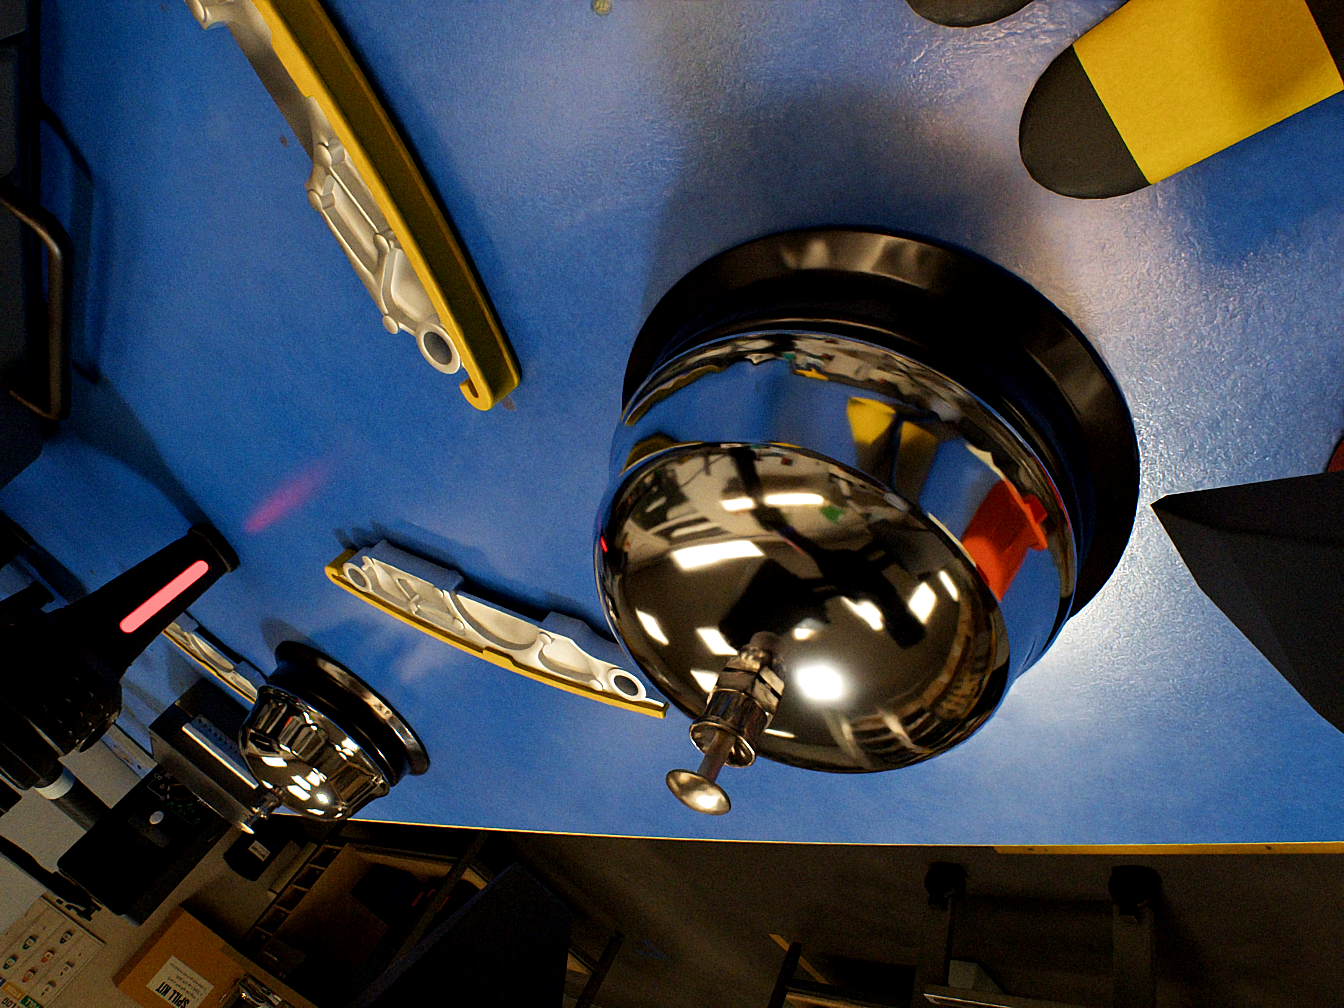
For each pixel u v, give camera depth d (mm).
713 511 84
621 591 97
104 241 183
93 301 205
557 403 143
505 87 107
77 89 151
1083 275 88
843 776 178
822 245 98
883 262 95
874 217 96
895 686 83
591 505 157
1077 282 89
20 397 224
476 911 77
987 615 81
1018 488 85
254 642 326
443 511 185
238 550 267
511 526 175
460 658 233
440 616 208
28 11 134
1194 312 85
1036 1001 1267
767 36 88
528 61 103
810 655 84
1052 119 77
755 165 98
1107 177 78
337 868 3556
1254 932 1298
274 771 276
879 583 79
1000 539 83
